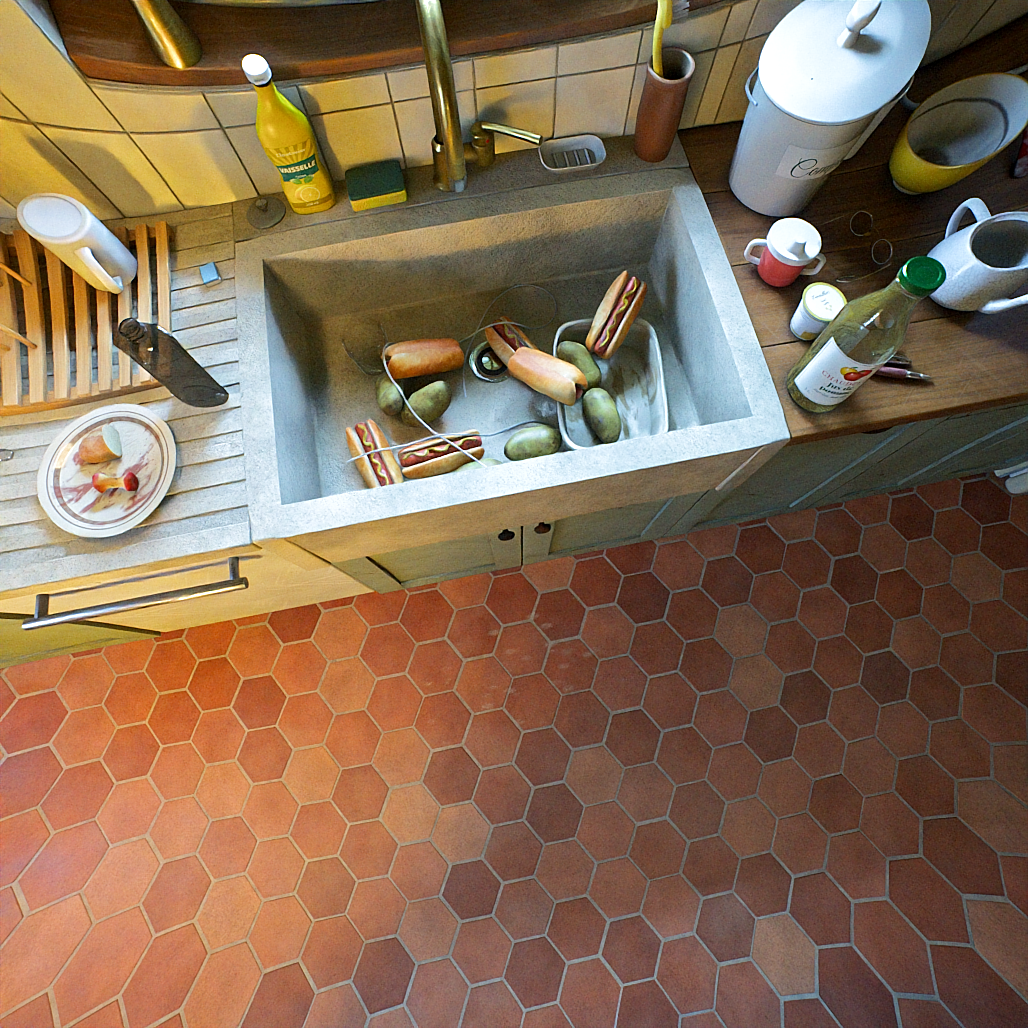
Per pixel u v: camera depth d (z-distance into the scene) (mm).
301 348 1089
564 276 1151
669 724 1604
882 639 1660
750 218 976
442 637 1673
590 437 1053
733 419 935
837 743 1584
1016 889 1502
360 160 965
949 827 1528
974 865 1509
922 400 881
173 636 1676
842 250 960
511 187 990
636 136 974
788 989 1434
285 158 863
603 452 856
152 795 1558
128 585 1079
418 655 1659
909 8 809
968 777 1560
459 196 985
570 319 1129
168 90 821
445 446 1007
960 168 908
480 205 980
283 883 1497
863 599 1693
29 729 1609
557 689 1632
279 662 1656
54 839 1537
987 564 1719
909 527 1752
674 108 899
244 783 1566
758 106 837
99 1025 1445
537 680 1638
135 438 861
